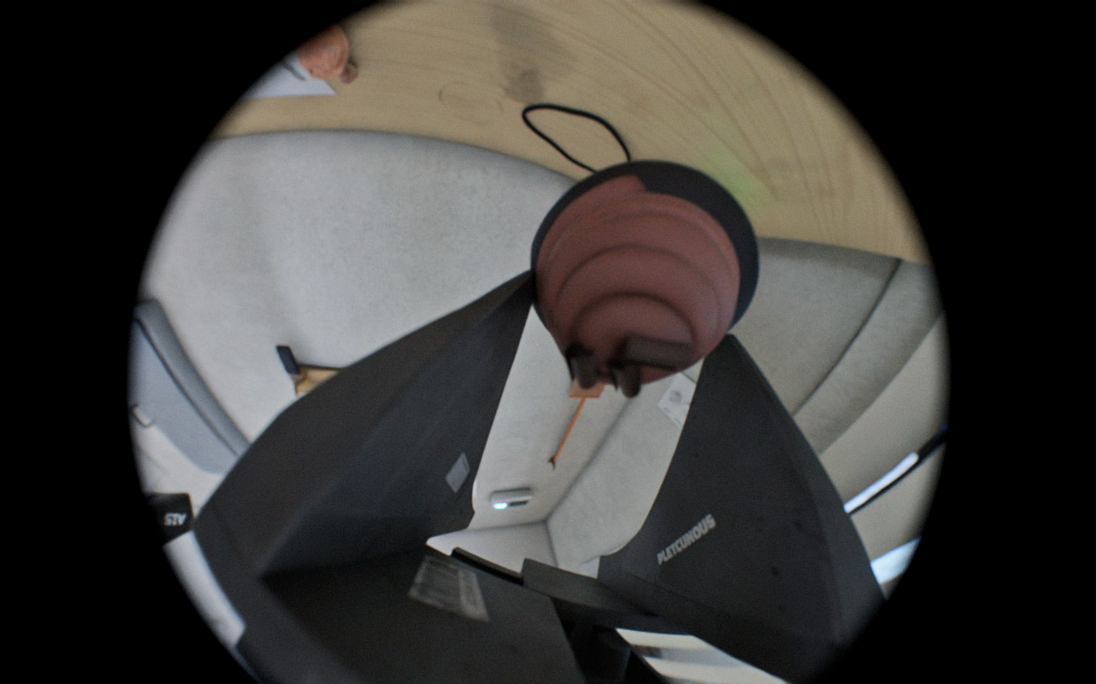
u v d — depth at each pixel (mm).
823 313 175
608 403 592
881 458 91
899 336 85
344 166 162
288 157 124
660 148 124
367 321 299
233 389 261
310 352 292
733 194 137
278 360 275
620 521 577
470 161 208
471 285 316
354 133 142
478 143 182
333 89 70
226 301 181
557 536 1008
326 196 175
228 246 144
